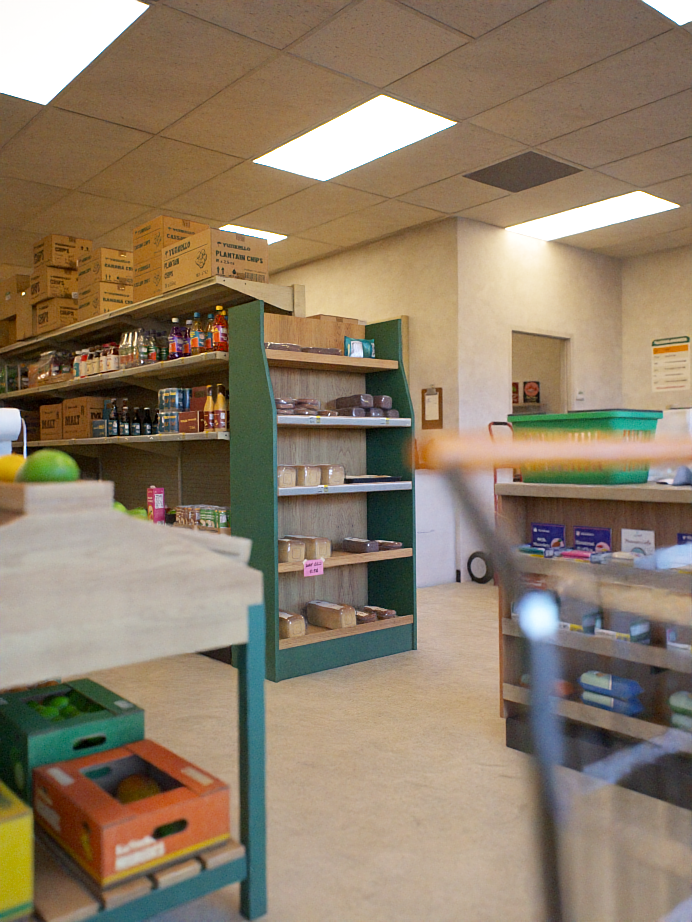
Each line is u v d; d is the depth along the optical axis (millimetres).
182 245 4032
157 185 5417
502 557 542
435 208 5991
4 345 6421
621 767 592
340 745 2772
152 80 3914
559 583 520
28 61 3704
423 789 2405
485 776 2497
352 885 1880
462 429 6199
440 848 2049
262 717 1761
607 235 6806
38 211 5973
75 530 1497
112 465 5827
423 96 4113
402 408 4131
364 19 3388
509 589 533
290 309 4077
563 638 2538
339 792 2390
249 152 4844
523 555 2669
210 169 5121
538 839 517
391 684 3492
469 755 2670
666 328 7308
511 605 535
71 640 1492
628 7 3325
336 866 1966
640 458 755
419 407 6503
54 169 5106
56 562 1474
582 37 3556
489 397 6406
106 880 1569
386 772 2535
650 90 4083
